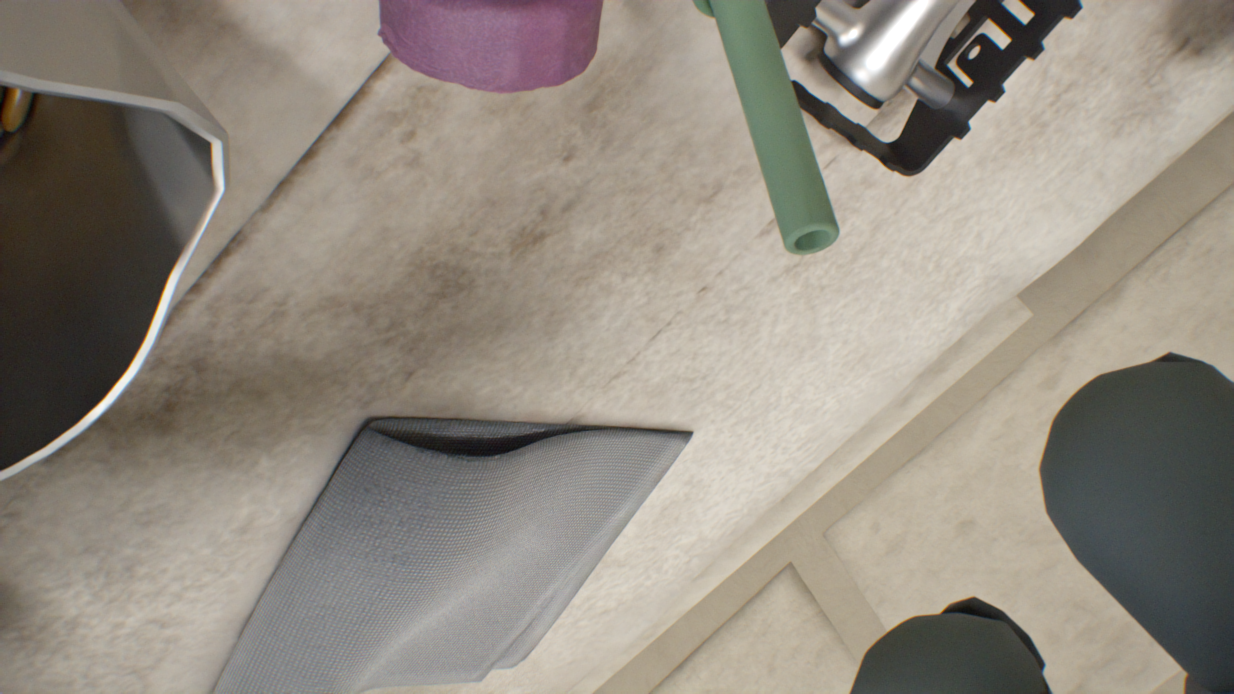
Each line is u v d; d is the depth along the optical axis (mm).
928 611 543
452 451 431
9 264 226
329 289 354
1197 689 127
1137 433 125
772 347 485
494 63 264
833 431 556
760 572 596
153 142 197
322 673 440
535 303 400
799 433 542
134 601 411
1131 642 494
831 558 577
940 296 516
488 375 415
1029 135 465
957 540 544
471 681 545
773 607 582
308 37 294
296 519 421
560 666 596
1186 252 519
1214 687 123
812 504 589
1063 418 134
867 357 525
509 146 348
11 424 209
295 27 291
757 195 415
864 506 572
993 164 467
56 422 206
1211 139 528
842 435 562
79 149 221
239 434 379
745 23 188
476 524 429
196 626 436
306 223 333
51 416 207
